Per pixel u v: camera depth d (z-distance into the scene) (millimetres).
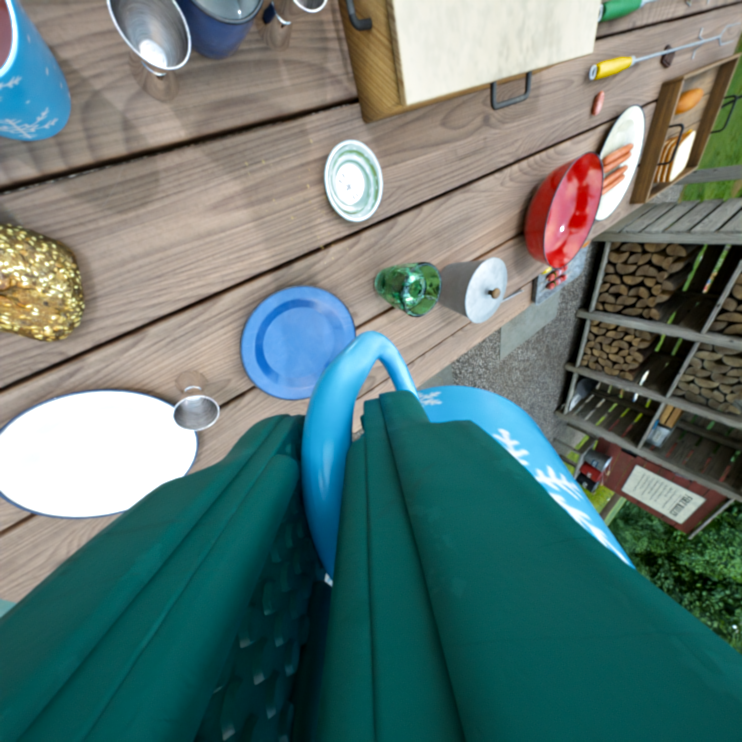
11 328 269
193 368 392
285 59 317
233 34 246
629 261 2366
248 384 447
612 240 2335
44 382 313
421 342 636
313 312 457
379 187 414
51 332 281
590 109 639
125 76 260
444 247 561
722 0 762
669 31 686
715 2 747
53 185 262
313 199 391
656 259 2222
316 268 433
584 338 2964
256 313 393
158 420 389
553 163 643
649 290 2376
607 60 588
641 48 653
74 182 268
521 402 3043
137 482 407
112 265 305
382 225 467
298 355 473
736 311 2042
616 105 687
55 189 263
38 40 188
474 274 498
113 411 358
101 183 277
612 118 752
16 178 250
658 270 2264
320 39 327
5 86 170
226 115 308
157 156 292
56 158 257
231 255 363
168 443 412
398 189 456
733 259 2323
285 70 321
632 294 2472
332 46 336
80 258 290
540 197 586
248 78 306
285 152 351
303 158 365
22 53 167
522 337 2446
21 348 292
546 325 2629
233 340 407
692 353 2311
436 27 302
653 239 2133
